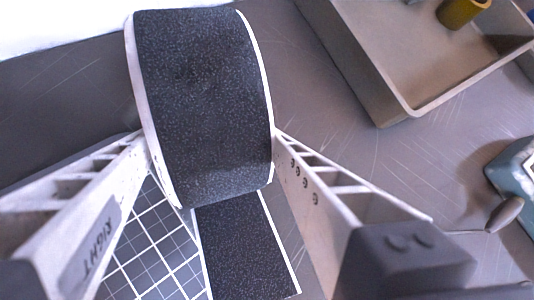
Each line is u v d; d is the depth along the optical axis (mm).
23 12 194
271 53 264
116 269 175
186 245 190
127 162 83
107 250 67
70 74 208
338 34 254
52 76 204
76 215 52
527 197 257
